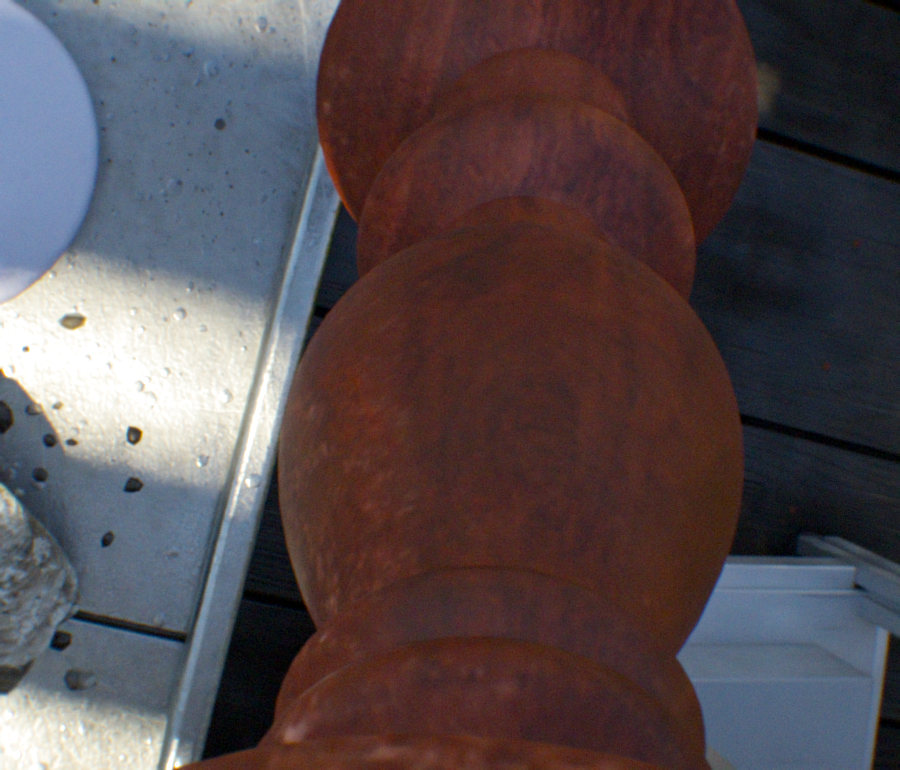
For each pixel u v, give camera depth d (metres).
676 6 0.277
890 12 1.471
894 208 1.495
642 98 0.278
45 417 0.457
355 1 0.283
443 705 0.119
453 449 0.152
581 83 0.263
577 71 0.264
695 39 0.279
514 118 0.220
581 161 0.220
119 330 0.458
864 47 1.470
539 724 0.119
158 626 0.471
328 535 0.157
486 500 0.147
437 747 0.085
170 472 0.466
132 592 0.468
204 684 0.466
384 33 0.282
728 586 1.353
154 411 0.463
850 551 1.441
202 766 0.088
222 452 0.469
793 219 1.475
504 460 0.150
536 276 0.167
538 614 0.130
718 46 0.280
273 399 0.461
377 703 0.121
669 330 0.169
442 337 0.162
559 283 0.167
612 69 0.275
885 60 1.476
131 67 0.450
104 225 0.454
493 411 0.154
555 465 0.150
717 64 0.281
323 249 0.459
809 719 1.259
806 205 1.476
